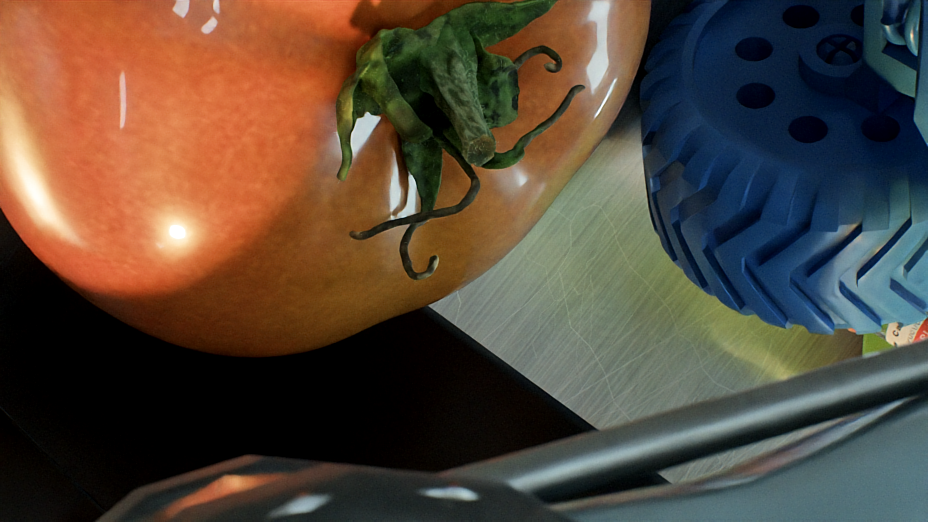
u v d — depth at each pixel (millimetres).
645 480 200
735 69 294
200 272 179
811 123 285
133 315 188
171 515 61
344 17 173
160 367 214
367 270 186
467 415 208
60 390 211
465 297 309
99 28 166
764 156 277
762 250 282
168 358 215
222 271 179
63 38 167
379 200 183
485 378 213
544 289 325
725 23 302
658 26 309
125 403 209
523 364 332
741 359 393
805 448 67
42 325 220
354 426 207
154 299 183
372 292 189
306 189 177
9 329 221
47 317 222
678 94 289
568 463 64
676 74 292
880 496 62
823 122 283
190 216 174
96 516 196
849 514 61
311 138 175
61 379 212
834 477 63
